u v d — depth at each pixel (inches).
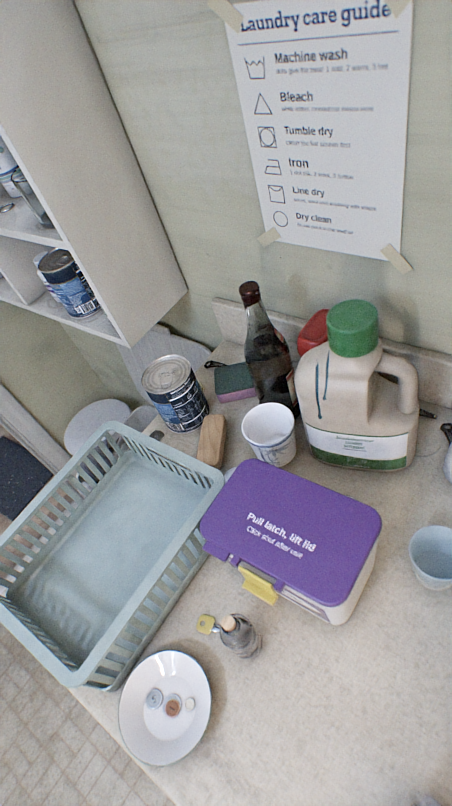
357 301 20.72
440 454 26.53
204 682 21.53
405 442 24.26
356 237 23.60
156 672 22.71
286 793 19.02
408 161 19.43
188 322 40.38
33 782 53.81
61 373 62.73
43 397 61.76
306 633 22.55
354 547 19.53
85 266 28.36
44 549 28.50
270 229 26.58
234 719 21.11
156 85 23.94
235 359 35.86
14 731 57.79
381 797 18.20
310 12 17.35
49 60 22.93
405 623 21.71
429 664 20.48
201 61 21.50
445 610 21.61
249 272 30.68
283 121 21.22
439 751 18.60
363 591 23.06
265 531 21.01
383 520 25.01
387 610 22.25
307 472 28.05
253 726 20.75
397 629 21.64
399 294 24.85
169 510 28.78
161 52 22.36
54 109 23.88
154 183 29.60
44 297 40.22
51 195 25.25
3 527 78.37
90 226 27.73
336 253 25.27
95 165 26.68
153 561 26.91
